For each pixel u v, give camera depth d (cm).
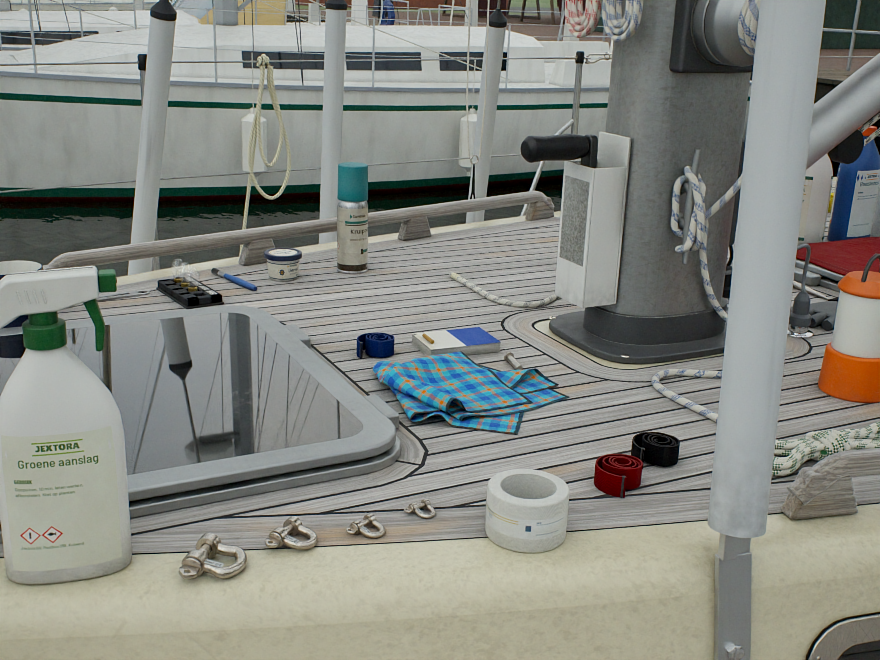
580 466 115.3
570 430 124.7
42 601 88.3
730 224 155.3
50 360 84.7
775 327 90.1
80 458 86.7
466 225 231.1
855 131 166.8
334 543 97.6
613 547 99.0
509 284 185.6
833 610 101.4
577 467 115.0
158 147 231.0
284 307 167.7
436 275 189.6
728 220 154.0
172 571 92.3
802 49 85.4
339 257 188.5
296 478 107.7
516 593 93.7
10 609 87.6
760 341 90.3
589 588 95.1
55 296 83.5
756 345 90.4
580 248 147.8
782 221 88.2
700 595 97.4
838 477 104.6
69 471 86.7
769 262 88.9
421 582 92.9
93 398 86.4
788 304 90.5
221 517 101.6
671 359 149.5
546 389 136.9
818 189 216.6
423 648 92.6
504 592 93.6
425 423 125.1
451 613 92.5
